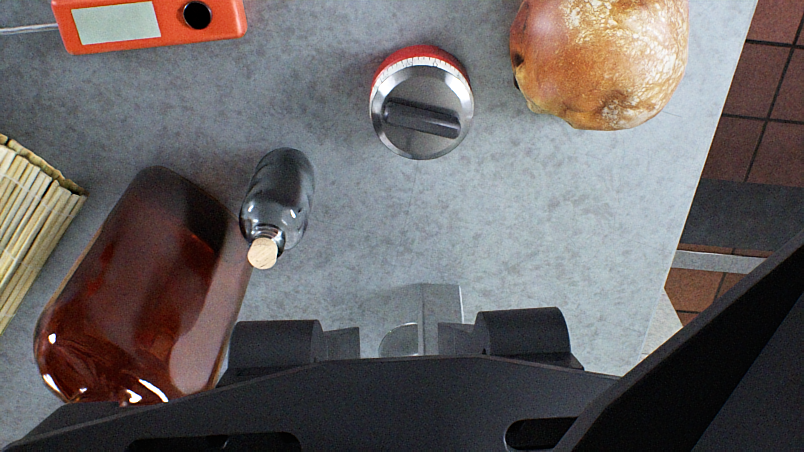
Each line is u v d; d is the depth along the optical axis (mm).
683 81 467
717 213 1639
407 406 139
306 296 547
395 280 540
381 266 534
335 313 554
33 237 508
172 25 432
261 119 479
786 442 57
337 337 214
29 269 523
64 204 496
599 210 512
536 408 140
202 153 490
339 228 518
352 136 485
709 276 1720
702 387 69
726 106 1517
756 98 1509
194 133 483
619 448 66
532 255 530
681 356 69
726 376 69
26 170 487
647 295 547
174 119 479
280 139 486
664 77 408
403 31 451
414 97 432
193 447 154
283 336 180
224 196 506
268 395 138
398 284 542
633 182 502
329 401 139
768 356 67
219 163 494
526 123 481
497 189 504
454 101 433
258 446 155
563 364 170
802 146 1561
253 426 139
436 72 427
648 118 430
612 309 553
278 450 155
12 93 470
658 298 551
